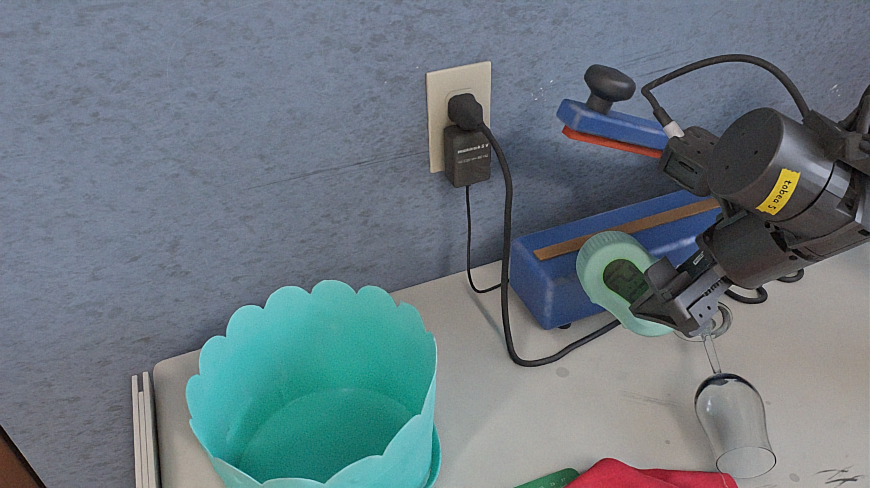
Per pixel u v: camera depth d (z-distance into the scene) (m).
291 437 0.569
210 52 0.535
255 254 0.665
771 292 0.707
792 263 0.449
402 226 0.721
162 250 0.621
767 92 0.832
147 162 0.567
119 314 0.642
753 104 0.835
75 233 0.578
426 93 0.637
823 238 0.411
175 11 0.508
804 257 0.447
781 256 0.447
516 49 0.649
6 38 0.474
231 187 0.612
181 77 0.538
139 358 0.682
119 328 0.652
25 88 0.497
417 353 0.541
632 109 0.757
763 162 0.385
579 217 0.826
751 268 0.469
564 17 0.650
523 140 0.719
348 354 0.594
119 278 0.620
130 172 0.566
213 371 0.506
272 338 0.561
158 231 0.608
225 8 0.521
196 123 0.564
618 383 0.613
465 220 0.753
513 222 0.785
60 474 0.730
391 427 0.577
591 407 0.592
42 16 0.475
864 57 0.868
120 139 0.547
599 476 0.504
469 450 0.559
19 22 0.471
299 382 0.598
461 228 0.757
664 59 0.733
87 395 0.683
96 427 0.712
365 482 0.430
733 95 0.810
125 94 0.528
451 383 0.618
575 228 0.685
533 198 0.775
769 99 0.841
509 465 0.547
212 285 0.666
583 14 0.656
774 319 0.674
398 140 0.655
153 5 0.499
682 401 0.594
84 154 0.542
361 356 0.593
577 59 0.685
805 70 0.837
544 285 0.625
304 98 0.590
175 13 0.508
